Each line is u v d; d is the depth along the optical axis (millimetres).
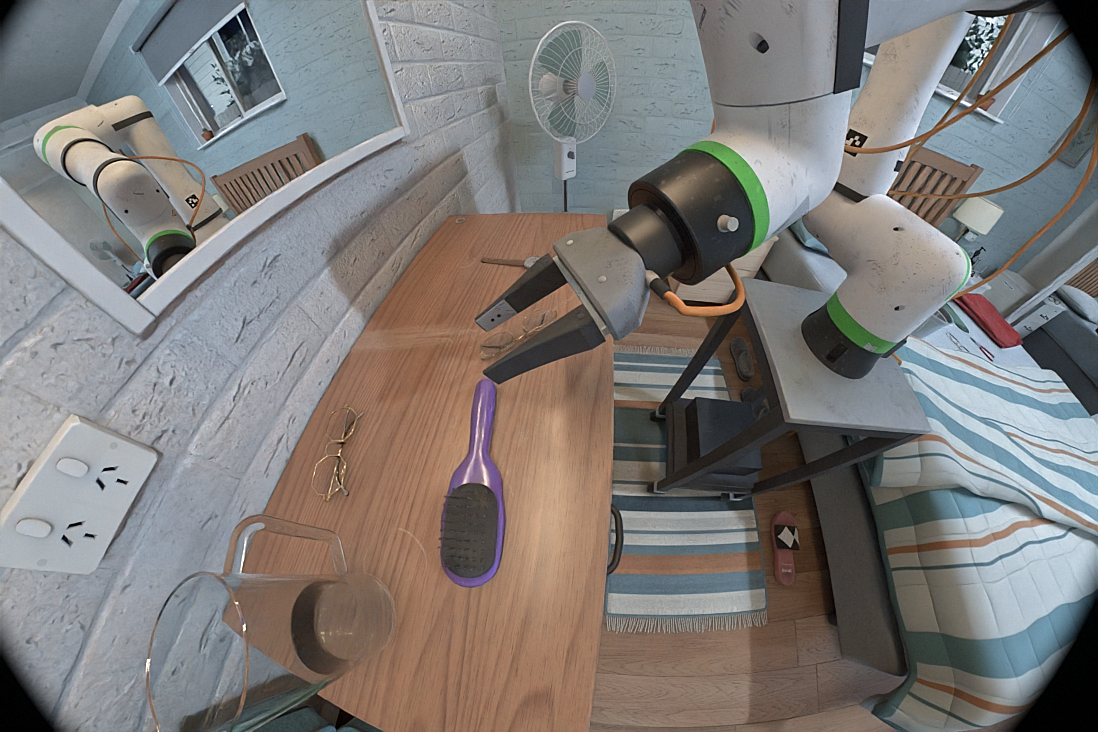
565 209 1174
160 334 158
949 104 491
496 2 760
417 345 411
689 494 893
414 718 132
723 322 585
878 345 277
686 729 415
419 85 490
